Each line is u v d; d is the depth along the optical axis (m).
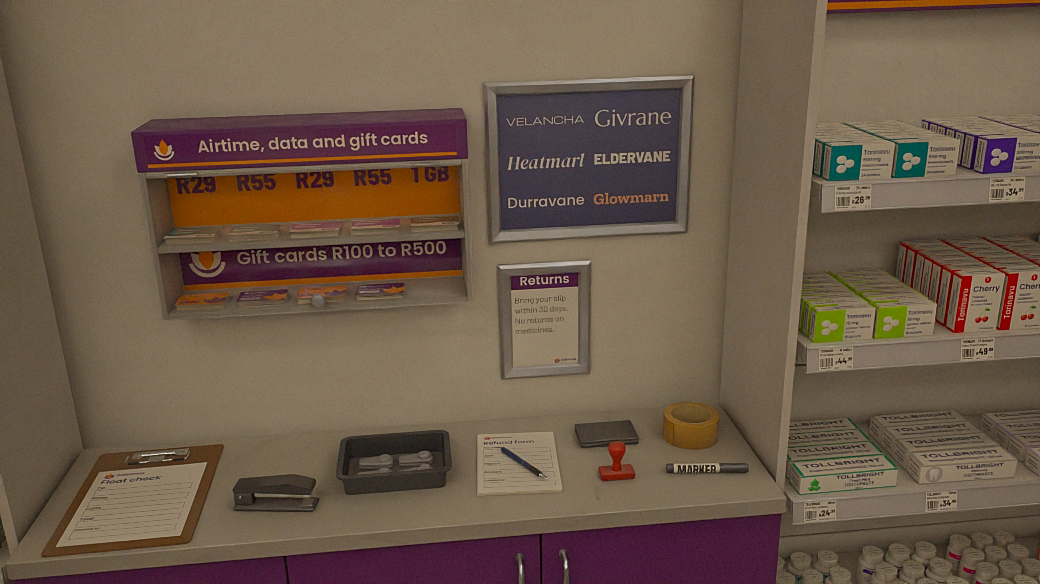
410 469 1.631
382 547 1.504
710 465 1.621
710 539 1.572
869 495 1.656
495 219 1.770
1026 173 1.481
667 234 1.833
